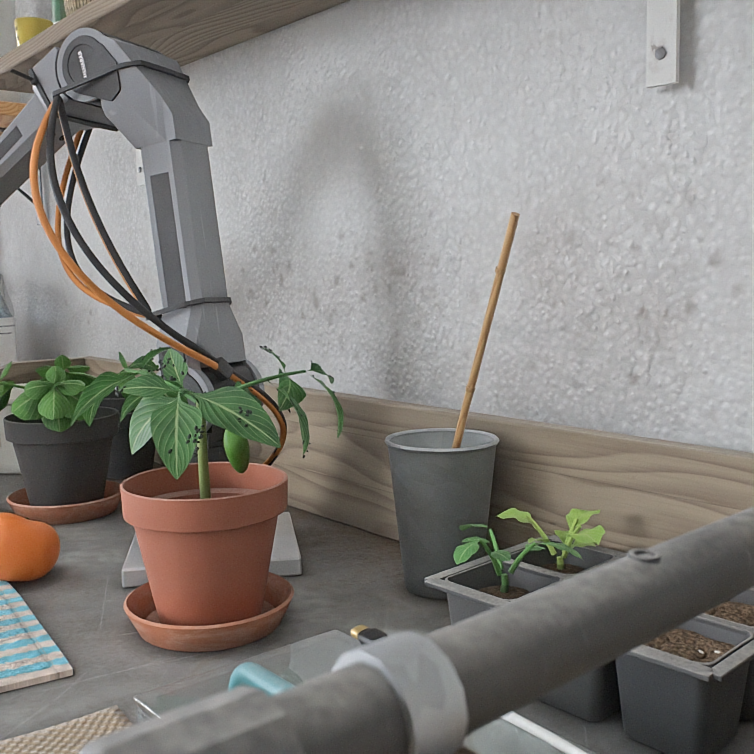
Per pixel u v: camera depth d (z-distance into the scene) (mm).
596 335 650
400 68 780
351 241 854
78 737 455
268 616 570
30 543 676
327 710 115
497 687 132
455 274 753
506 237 536
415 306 795
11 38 1312
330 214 874
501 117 700
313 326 914
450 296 759
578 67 640
